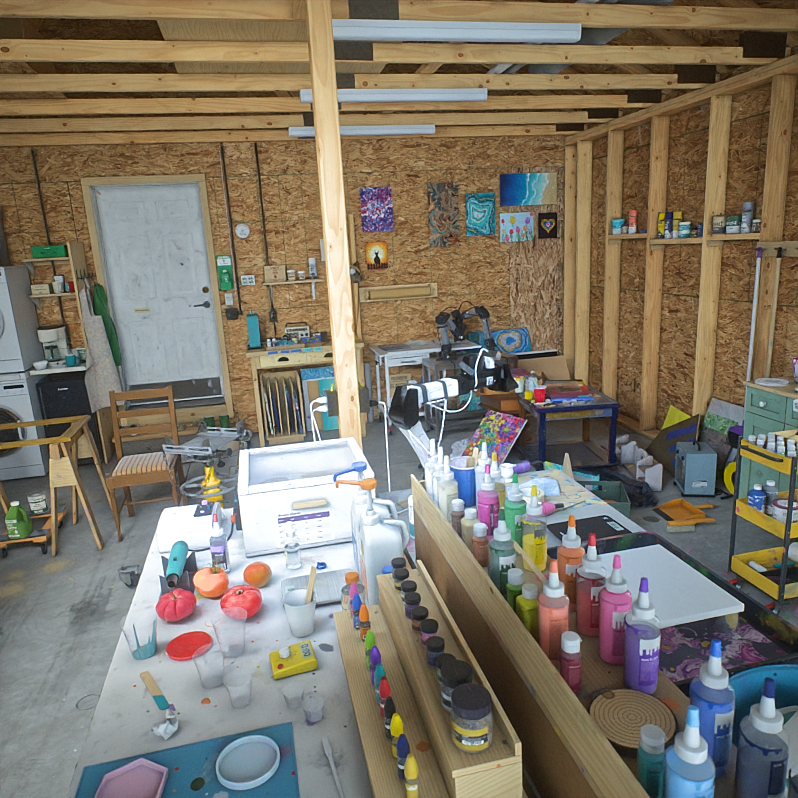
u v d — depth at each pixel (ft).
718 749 2.705
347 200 19.702
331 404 8.944
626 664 3.281
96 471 17.768
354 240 19.734
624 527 6.348
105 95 17.619
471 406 21.870
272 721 3.991
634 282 18.635
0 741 7.892
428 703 3.402
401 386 6.822
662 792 2.629
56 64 17.200
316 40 7.821
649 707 3.099
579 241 20.689
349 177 19.563
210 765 3.668
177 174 18.466
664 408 17.863
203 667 4.549
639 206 18.011
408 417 6.659
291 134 16.407
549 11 9.461
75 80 11.707
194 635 4.882
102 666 9.237
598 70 17.238
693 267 16.075
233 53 10.417
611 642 3.469
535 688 3.328
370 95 12.865
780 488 11.660
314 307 20.204
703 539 11.991
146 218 18.880
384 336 20.928
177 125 15.809
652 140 16.415
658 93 16.340
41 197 17.739
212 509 6.605
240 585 5.239
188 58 10.288
